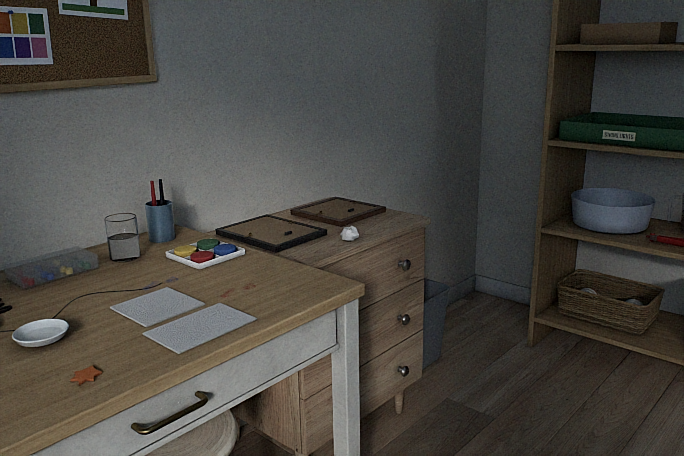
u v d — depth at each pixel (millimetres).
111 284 1336
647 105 2448
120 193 1627
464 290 3093
